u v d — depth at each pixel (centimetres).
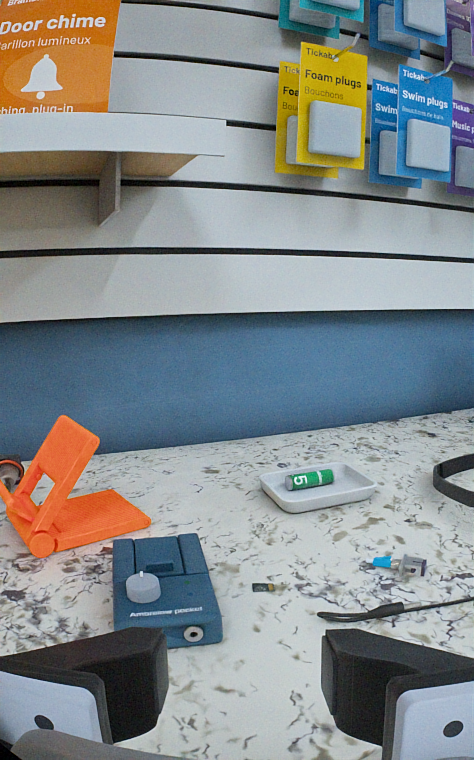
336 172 65.2
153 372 64.2
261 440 69.4
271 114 62.7
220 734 22.2
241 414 70.1
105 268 57.4
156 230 59.2
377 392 78.9
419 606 33.4
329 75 55.8
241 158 62.1
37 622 29.5
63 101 41.8
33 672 6.0
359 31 65.8
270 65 61.5
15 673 5.8
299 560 40.1
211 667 27.5
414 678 6.8
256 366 69.9
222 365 67.9
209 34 57.5
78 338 59.6
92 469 57.0
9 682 5.5
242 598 34.7
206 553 40.7
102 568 37.2
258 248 65.4
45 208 53.4
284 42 61.7
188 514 47.4
